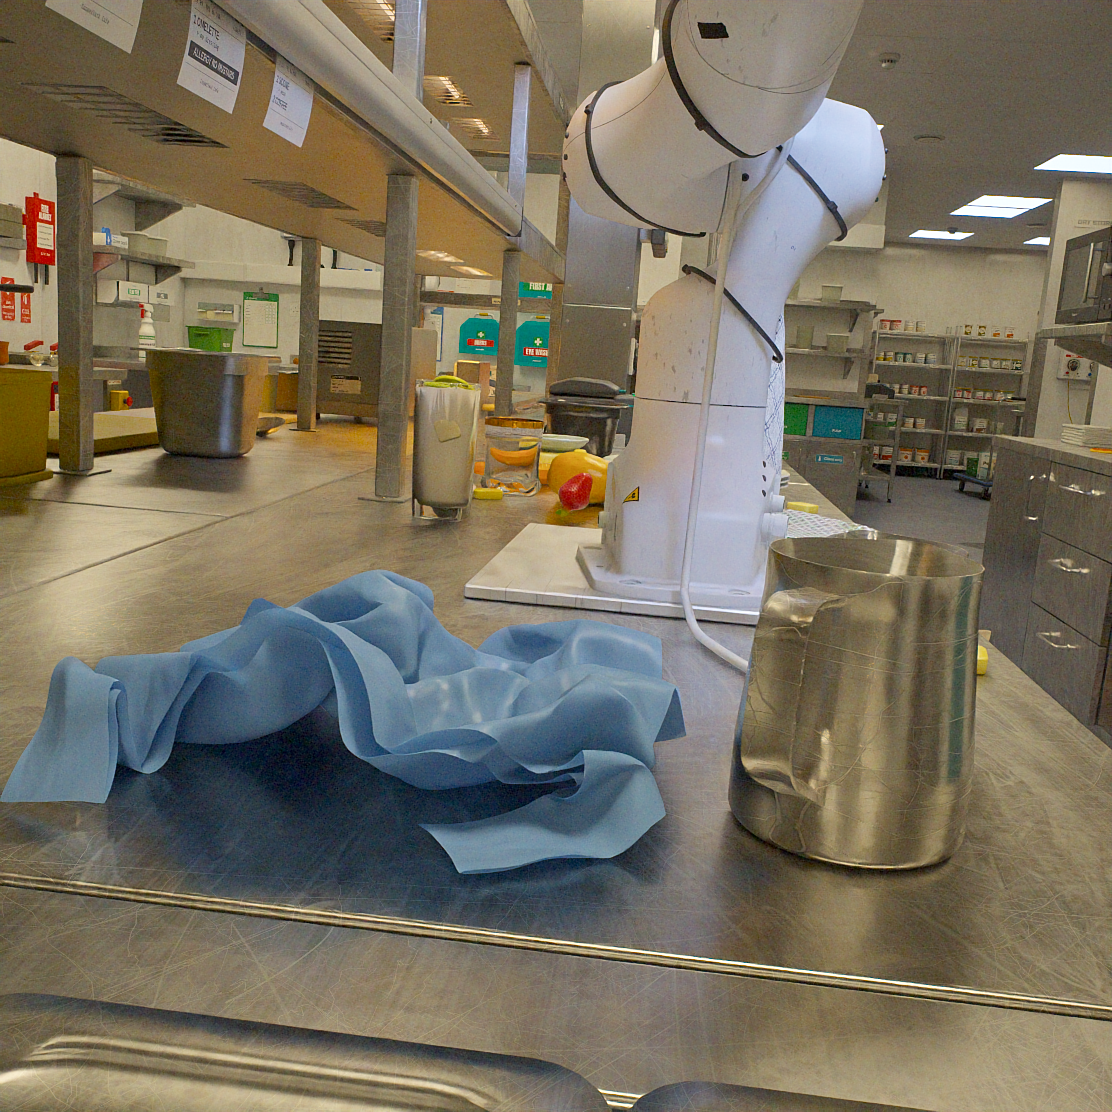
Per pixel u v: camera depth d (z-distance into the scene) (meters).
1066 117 6.232
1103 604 3.034
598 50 2.416
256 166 1.253
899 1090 0.283
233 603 0.743
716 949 0.345
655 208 0.856
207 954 0.323
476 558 0.964
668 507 0.819
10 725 0.492
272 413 2.398
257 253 6.788
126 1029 0.280
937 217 10.360
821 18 0.630
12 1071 0.268
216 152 1.175
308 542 0.983
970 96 5.923
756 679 0.373
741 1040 0.300
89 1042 0.275
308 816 0.421
